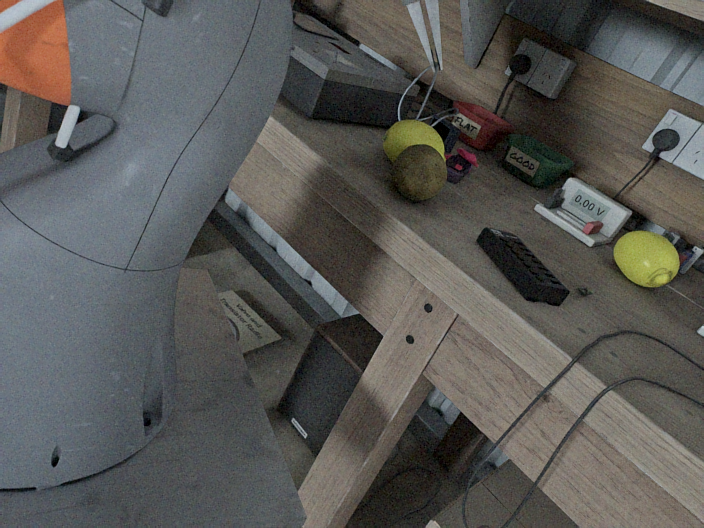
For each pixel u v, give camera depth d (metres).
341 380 1.175
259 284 1.709
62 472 0.483
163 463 0.539
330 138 0.864
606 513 0.615
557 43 1.216
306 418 1.253
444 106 1.476
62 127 0.406
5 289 0.421
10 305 0.426
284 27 0.403
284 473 0.582
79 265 0.421
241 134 0.424
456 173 0.914
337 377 1.181
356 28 1.545
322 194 0.783
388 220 0.715
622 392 0.570
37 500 0.472
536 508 1.045
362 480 0.863
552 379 0.601
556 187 1.183
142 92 0.372
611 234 0.963
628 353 0.651
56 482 0.483
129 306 0.460
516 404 0.666
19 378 0.446
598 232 0.973
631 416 0.556
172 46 0.354
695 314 0.856
